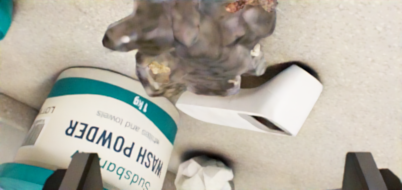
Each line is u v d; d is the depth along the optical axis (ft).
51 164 1.487
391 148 1.552
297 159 1.855
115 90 1.600
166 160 1.703
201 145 2.019
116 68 1.613
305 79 1.226
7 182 1.563
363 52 1.157
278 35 1.195
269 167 2.017
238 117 1.349
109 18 1.350
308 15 1.096
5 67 1.883
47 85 1.922
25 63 1.793
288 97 1.220
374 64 1.186
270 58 1.295
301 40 1.186
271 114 1.218
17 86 2.029
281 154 1.857
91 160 0.529
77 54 1.604
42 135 1.559
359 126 1.484
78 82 1.625
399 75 1.197
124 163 1.536
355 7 1.029
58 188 0.512
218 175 1.966
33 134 1.593
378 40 1.103
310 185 2.066
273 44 1.234
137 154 1.570
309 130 1.607
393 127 1.430
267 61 1.312
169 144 1.712
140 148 1.581
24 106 2.186
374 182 0.491
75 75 1.649
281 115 1.221
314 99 1.255
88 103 1.575
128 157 1.548
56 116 1.578
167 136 1.691
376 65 1.188
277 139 1.745
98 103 1.575
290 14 1.111
